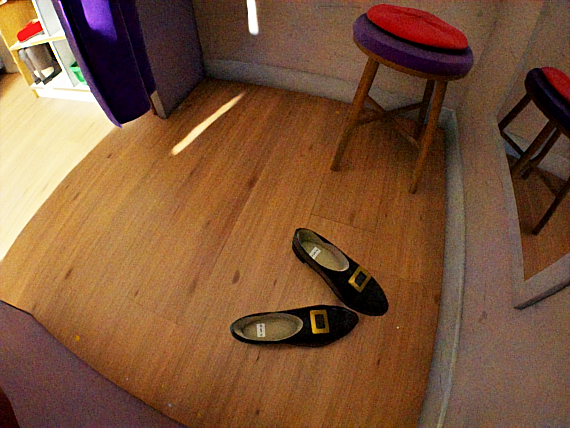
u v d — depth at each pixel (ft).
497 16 1.914
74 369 1.527
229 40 3.412
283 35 3.128
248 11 2.981
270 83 3.754
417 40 1.568
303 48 3.194
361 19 1.910
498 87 1.924
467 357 1.471
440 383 1.584
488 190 1.888
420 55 1.596
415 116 3.335
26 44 2.978
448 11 2.171
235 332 1.785
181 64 3.360
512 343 1.091
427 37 1.557
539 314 0.964
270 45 3.302
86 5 1.482
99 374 1.779
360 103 2.217
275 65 3.535
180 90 3.546
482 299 1.563
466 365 1.441
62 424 0.755
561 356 0.700
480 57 2.381
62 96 4.030
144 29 2.519
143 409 1.564
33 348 1.340
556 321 0.823
